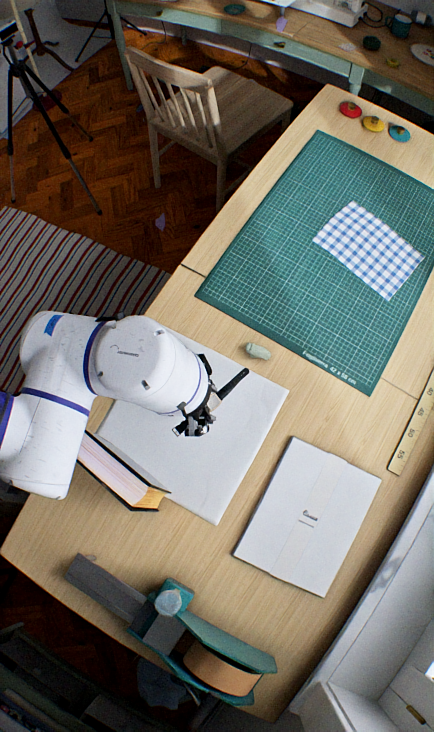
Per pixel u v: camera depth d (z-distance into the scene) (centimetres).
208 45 246.9
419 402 101.0
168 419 99.8
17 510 156.3
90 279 204.3
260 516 94.3
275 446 98.9
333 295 106.7
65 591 90.5
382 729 62.1
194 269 108.0
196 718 65.0
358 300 106.6
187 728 159.2
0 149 225.8
